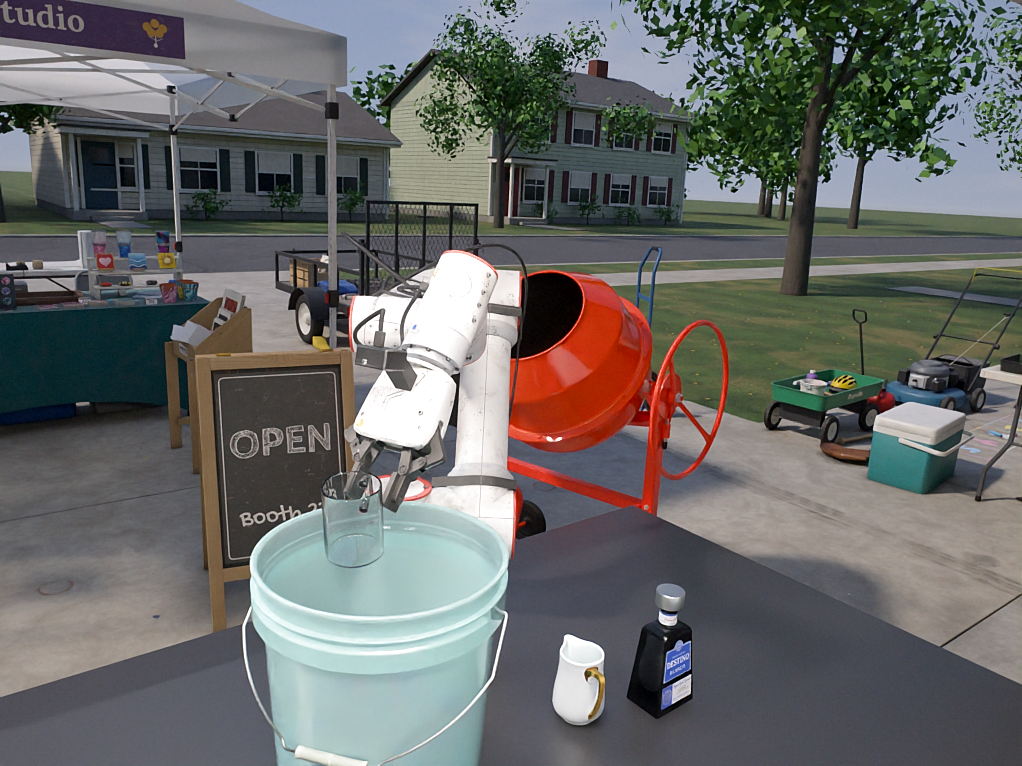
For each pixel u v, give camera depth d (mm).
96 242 4947
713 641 1292
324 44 3277
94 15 2763
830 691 1173
